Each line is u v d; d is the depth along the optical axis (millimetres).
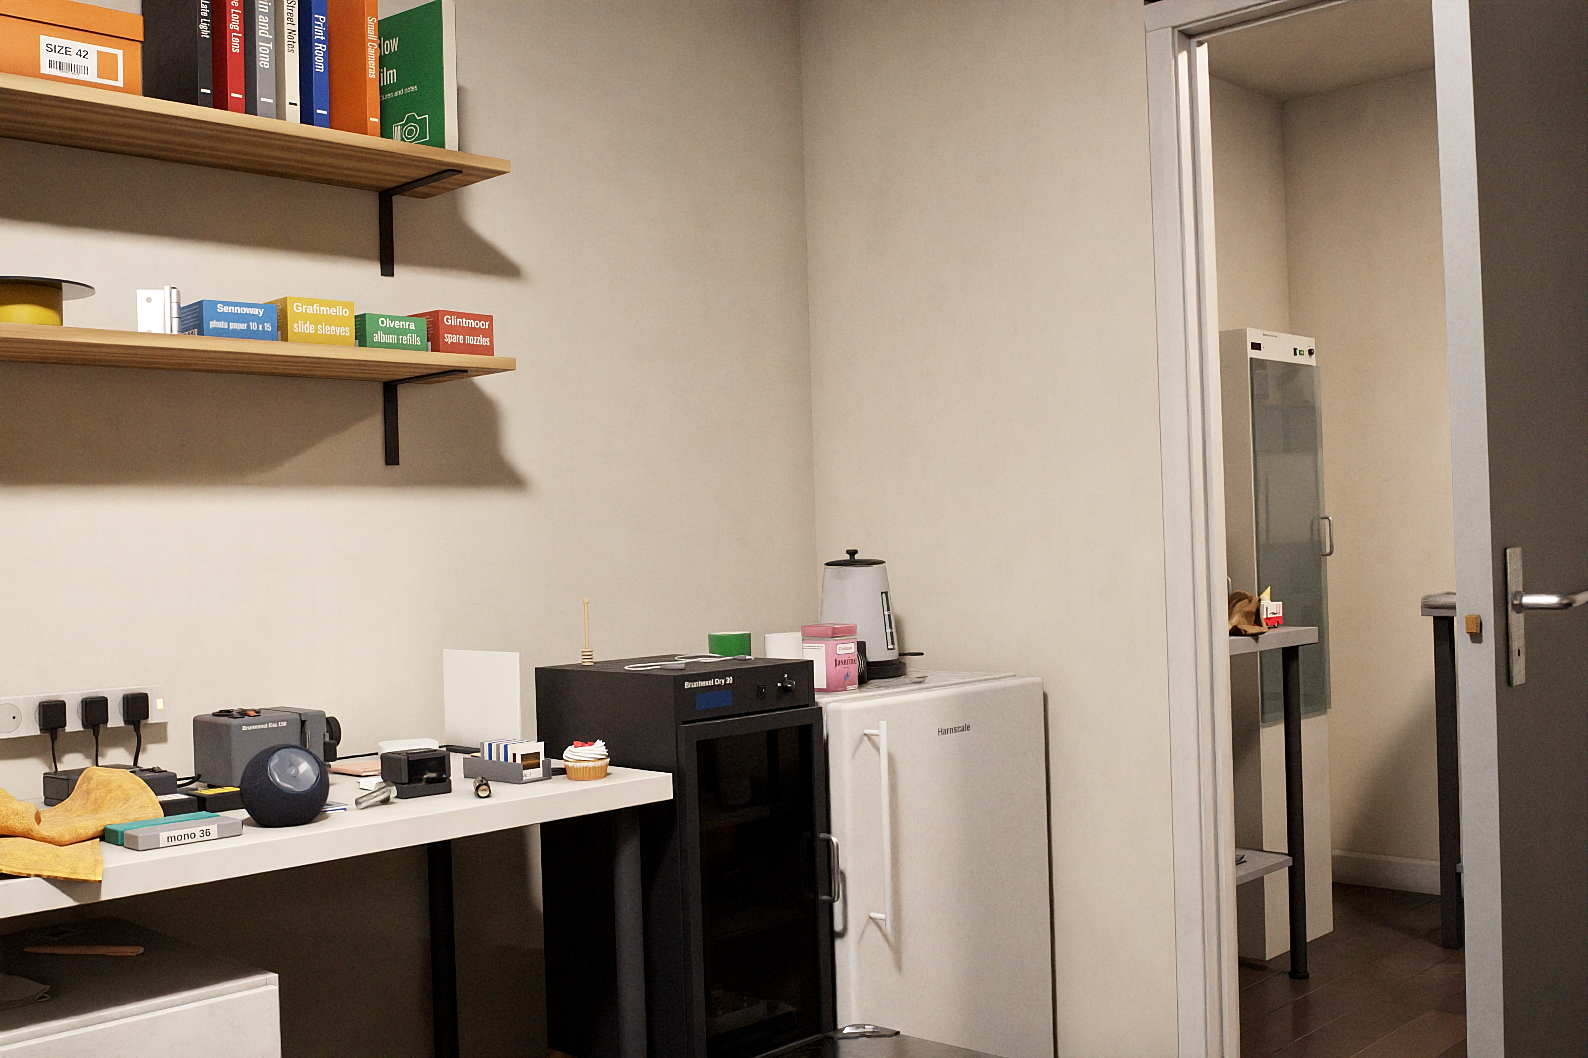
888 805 2574
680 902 2347
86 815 2038
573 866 2523
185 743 2405
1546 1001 1777
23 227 2251
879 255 3279
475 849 2776
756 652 3281
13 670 2226
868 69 3290
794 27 3413
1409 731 4758
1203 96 2840
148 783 2112
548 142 2932
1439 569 4686
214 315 2251
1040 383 3006
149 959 2025
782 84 3382
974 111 3102
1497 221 1719
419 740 2611
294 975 2522
